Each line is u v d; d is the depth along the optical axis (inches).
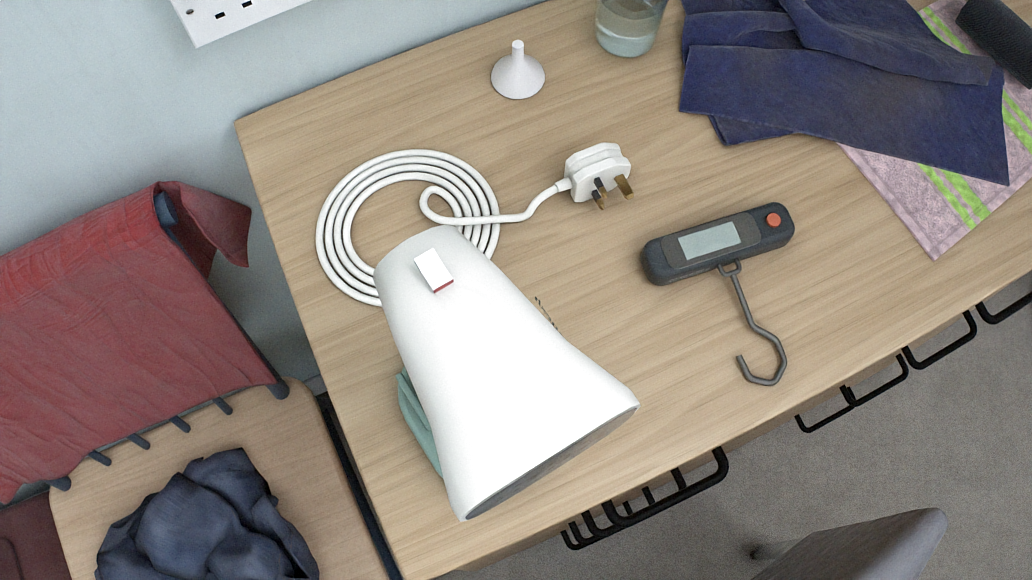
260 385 44.01
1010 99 29.00
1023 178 27.75
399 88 29.01
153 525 38.68
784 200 27.47
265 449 42.78
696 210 27.33
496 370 14.80
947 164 27.74
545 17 30.09
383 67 29.33
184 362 36.78
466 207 27.09
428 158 27.73
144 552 39.00
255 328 46.90
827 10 30.08
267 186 27.70
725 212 27.30
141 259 28.68
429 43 29.70
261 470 42.39
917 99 28.22
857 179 27.78
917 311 26.07
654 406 25.07
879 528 34.70
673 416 24.96
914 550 30.58
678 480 34.45
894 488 59.18
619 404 14.65
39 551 49.69
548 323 15.79
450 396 14.82
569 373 14.79
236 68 26.85
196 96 27.13
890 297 26.25
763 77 28.75
